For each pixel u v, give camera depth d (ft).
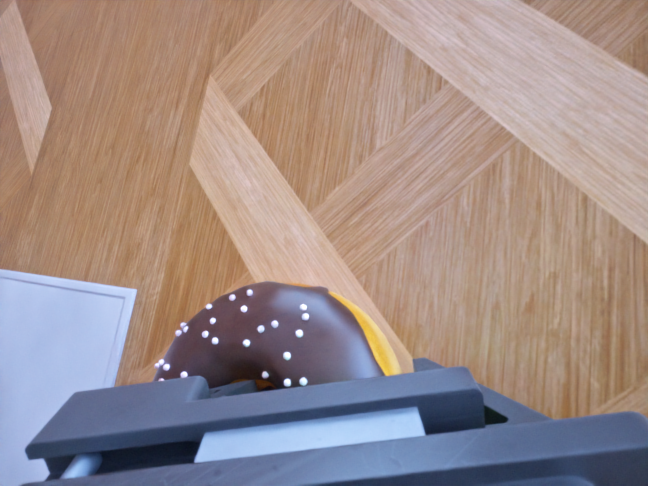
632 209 0.431
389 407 0.262
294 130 0.675
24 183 1.060
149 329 0.721
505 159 0.504
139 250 0.785
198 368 0.482
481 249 0.492
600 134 0.462
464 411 0.261
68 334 0.815
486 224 0.496
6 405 0.855
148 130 0.863
